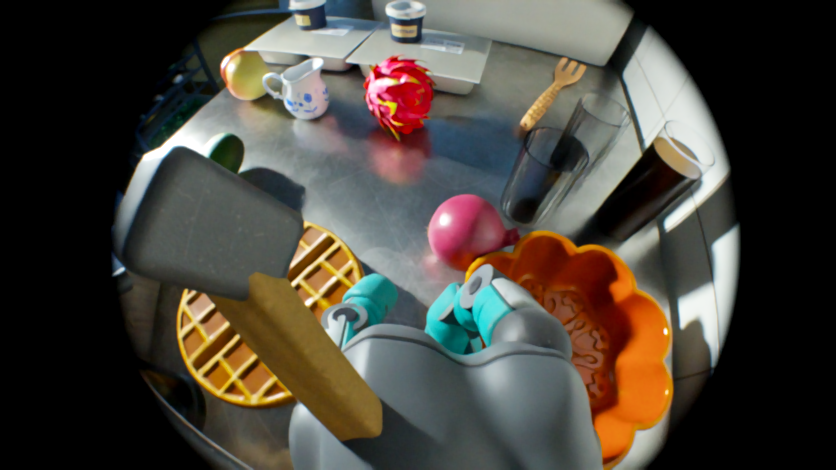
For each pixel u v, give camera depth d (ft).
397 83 1.043
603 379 0.775
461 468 0.171
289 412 0.723
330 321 0.423
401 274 0.951
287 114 1.379
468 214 0.786
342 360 0.171
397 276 0.947
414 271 0.959
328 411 0.167
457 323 0.437
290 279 0.806
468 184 1.172
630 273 0.775
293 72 1.257
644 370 0.692
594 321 0.872
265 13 6.118
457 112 1.425
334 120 1.358
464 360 0.249
